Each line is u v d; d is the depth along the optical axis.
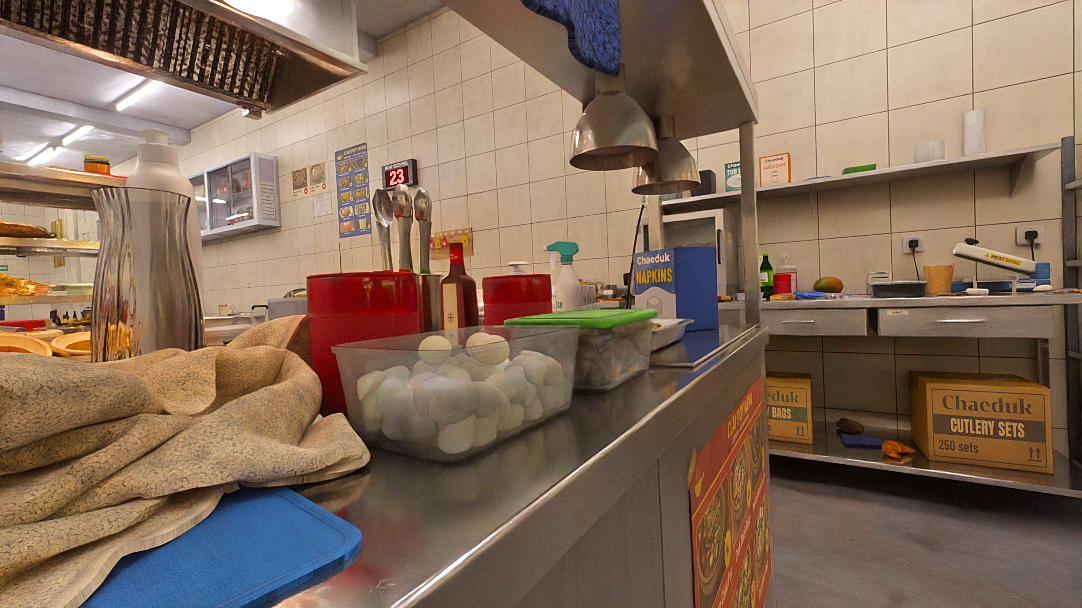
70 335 1.658
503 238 3.589
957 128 2.180
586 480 0.264
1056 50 2.010
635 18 0.611
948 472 1.796
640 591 0.352
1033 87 2.048
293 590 0.163
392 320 0.372
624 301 2.636
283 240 5.209
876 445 2.098
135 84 4.946
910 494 2.020
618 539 0.320
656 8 0.592
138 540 0.182
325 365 0.362
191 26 2.112
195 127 6.169
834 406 2.476
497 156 3.588
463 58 3.727
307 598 0.158
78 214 8.740
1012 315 1.677
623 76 0.730
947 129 2.198
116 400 0.214
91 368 0.214
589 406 0.395
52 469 0.218
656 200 1.136
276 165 5.193
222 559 0.180
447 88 3.831
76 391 0.197
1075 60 1.983
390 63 4.176
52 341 1.584
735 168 2.521
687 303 0.930
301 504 0.224
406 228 0.702
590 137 0.692
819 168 2.469
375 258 4.397
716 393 0.565
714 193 2.656
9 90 4.939
